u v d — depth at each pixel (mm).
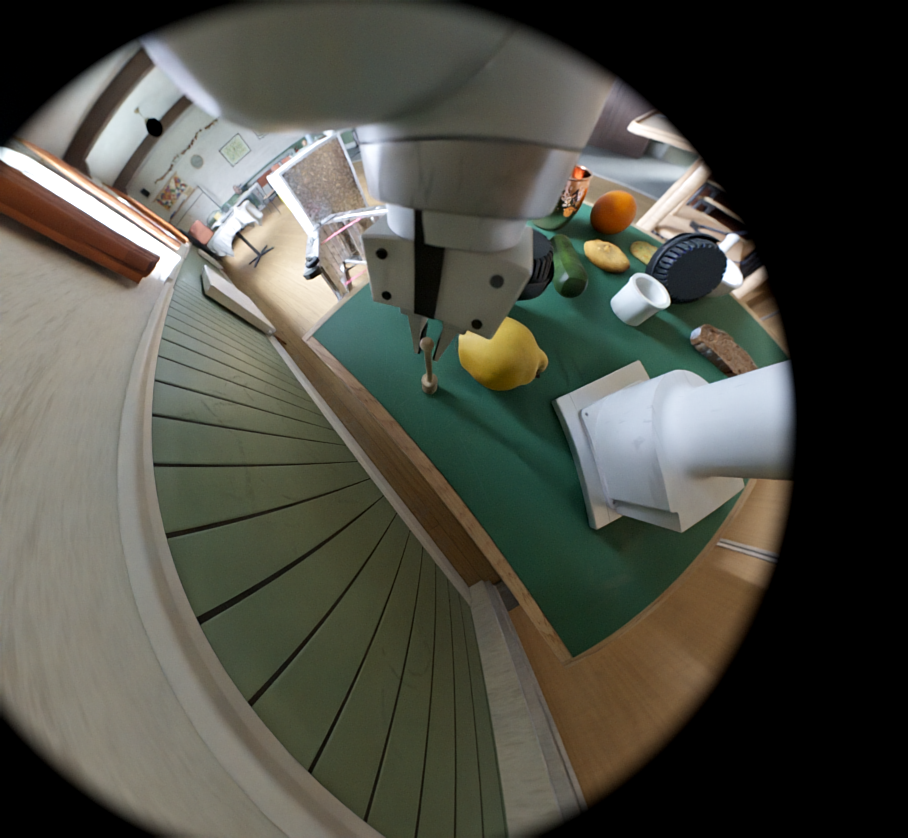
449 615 393
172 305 435
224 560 170
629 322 91
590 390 123
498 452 184
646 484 56
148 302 335
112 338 190
